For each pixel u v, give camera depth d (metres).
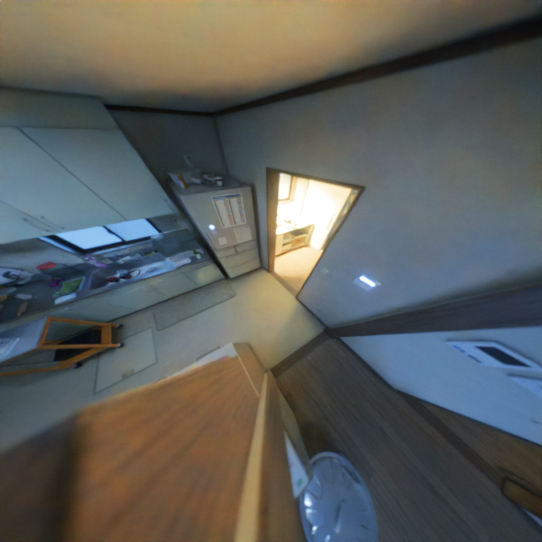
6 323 1.202
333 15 0.249
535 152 0.313
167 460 0.225
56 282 1.429
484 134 0.346
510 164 0.342
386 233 0.649
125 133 1.053
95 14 0.251
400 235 0.609
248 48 0.341
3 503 0.132
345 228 0.805
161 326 1.856
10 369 1.507
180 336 1.771
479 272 0.484
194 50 0.351
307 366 1.546
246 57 0.379
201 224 1.328
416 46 0.328
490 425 0.777
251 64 0.414
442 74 0.346
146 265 1.908
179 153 1.285
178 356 1.608
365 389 1.407
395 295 0.792
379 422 1.243
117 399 0.219
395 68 0.386
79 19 0.262
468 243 0.467
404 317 0.742
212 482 0.267
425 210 0.504
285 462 0.439
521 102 0.297
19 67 0.445
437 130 0.395
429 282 0.622
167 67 0.437
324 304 1.552
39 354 1.613
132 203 1.155
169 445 0.241
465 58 0.316
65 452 0.154
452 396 0.872
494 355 0.565
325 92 0.540
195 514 0.213
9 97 0.639
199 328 1.847
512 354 0.520
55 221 1.017
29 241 1.249
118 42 0.324
